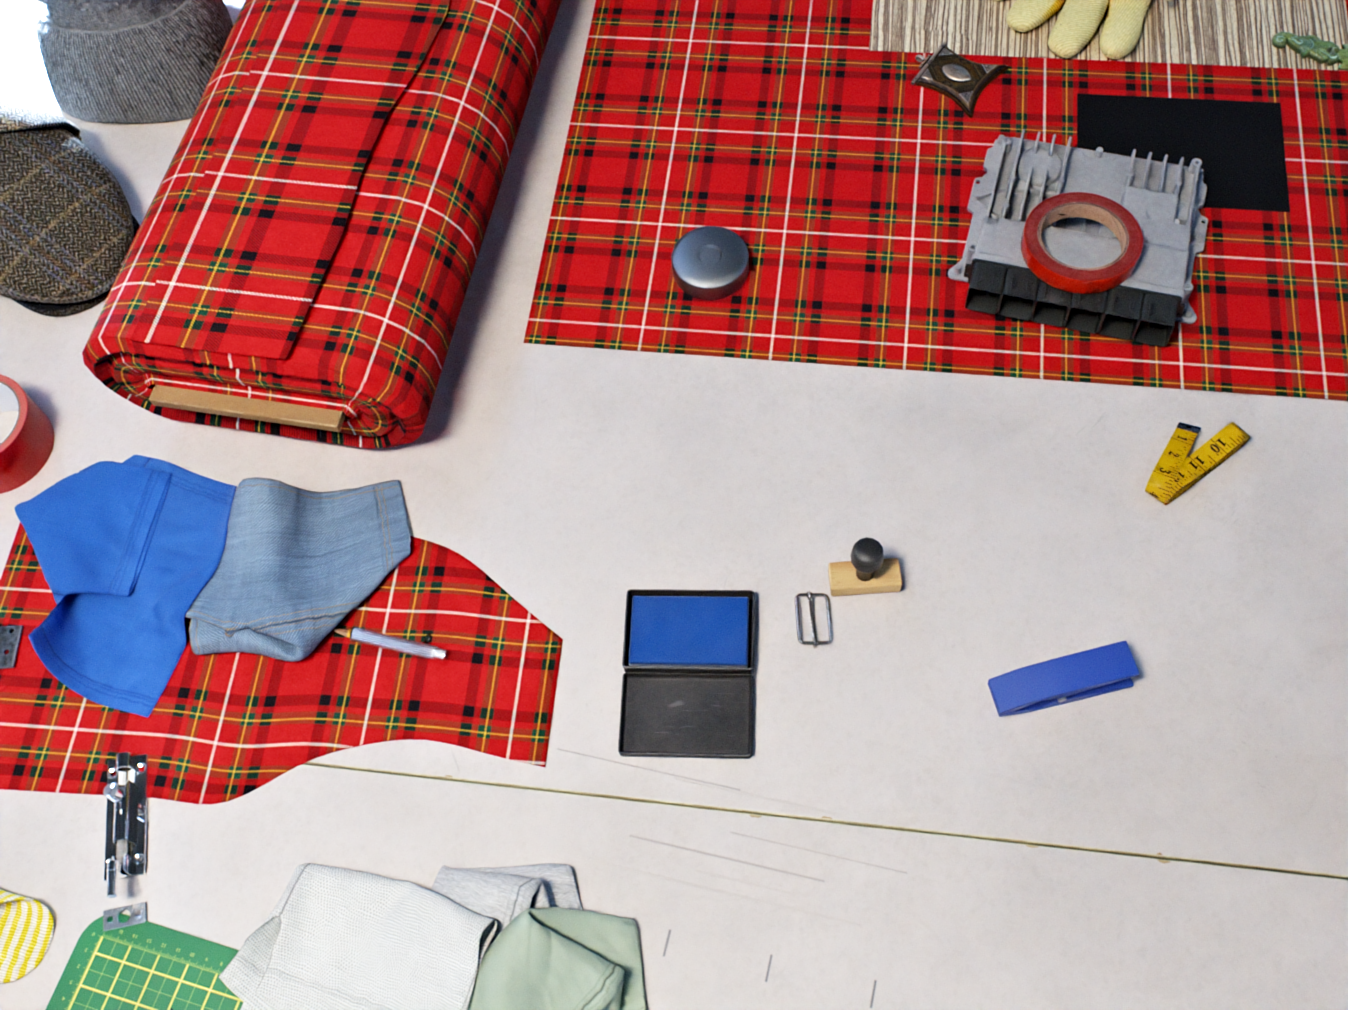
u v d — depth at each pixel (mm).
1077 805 1105
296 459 1305
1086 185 1357
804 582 1210
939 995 1047
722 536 1236
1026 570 1201
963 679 1160
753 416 1291
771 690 1167
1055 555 1205
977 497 1236
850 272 1356
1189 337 1295
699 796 1130
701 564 1225
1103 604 1181
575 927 1062
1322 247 1331
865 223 1383
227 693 1199
